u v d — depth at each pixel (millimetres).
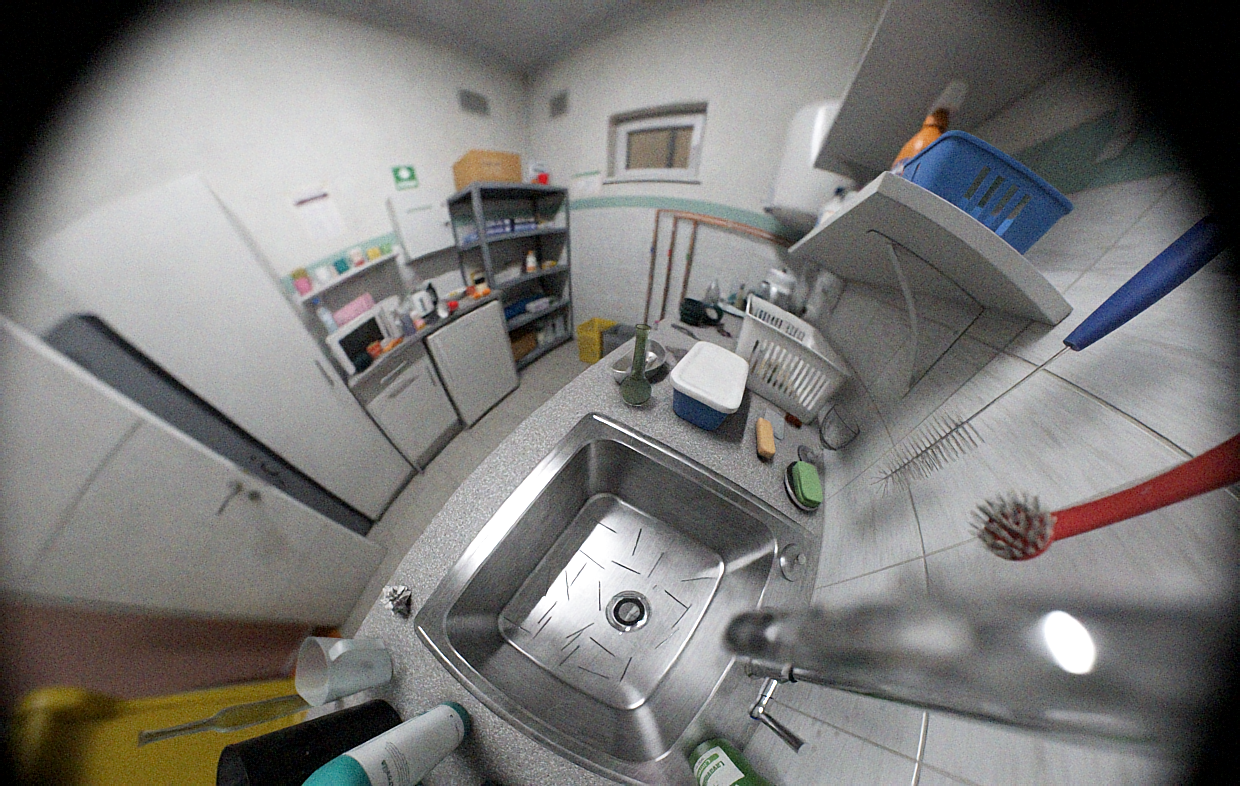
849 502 258
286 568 362
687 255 1035
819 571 265
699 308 649
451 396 1352
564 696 261
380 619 207
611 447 421
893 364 175
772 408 483
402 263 697
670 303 1499
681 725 172
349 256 368
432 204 494
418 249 661
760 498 349
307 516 478
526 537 365
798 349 340
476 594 294
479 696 175
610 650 361
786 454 404
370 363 716
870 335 241
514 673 255
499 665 252
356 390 672
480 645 274
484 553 293
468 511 328
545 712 191
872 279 178
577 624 389
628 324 1881
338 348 519
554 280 1790
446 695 167
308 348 359
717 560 458
